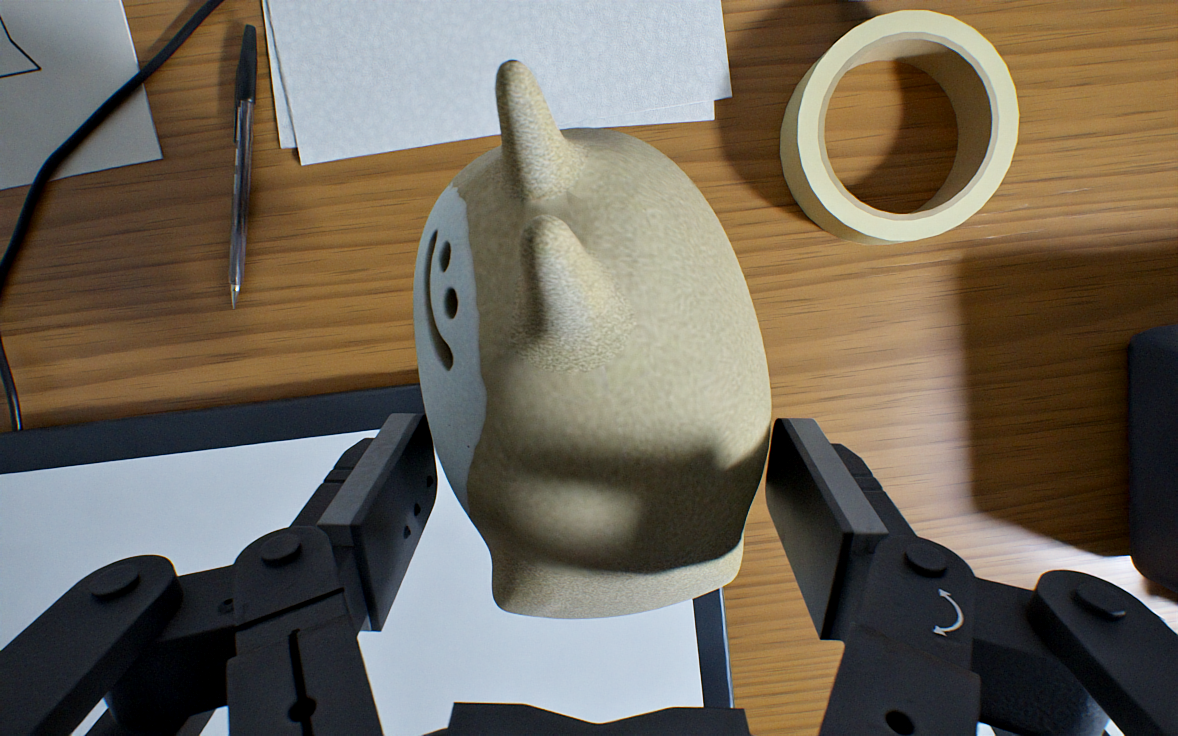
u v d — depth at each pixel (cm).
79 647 6.7
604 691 30.5
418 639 30.0
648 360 8.2
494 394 8.4
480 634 30.0
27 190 28.5
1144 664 6.5
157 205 28.7
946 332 29.8
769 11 28.0
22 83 27.8
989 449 30.5
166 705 7.7
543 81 28.0
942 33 25.9
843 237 28.8
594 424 8.4
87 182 28.5
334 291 29.2
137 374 29.6
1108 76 28.5
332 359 29.6
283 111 28.1
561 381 8.0
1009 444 30.5
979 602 7.9
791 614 31.5
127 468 28.9
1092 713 7.2
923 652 6.1
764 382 10.7
